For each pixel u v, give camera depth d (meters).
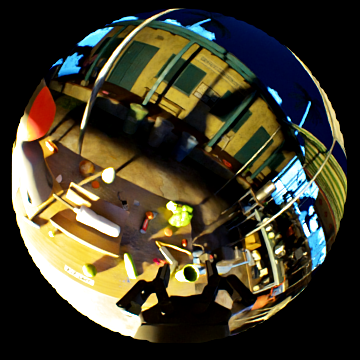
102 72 0.421
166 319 0.056
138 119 2.529
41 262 0.321
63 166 0.523
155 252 0.557
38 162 0.255
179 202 2.180
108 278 0.339
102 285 0.298
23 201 0.203
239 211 3.217
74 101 2.255
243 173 4.334
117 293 0.307
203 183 3.159
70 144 1.513
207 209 2.504
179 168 2.976
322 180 1.700
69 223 0.369
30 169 0.212
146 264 0.485
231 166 4.152
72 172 0.548
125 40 0.315
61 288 0.304
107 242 0.434
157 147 3.001
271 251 1.321
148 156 2.581
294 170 16.204
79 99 2.444
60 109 1.737
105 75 0.446
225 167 3.959
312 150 1.879
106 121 2.522
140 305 0.087
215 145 5.138
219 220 2.477
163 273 0.136
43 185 0.313
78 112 2.103
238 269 1.746
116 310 0.547
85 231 0.403
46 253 0.204
